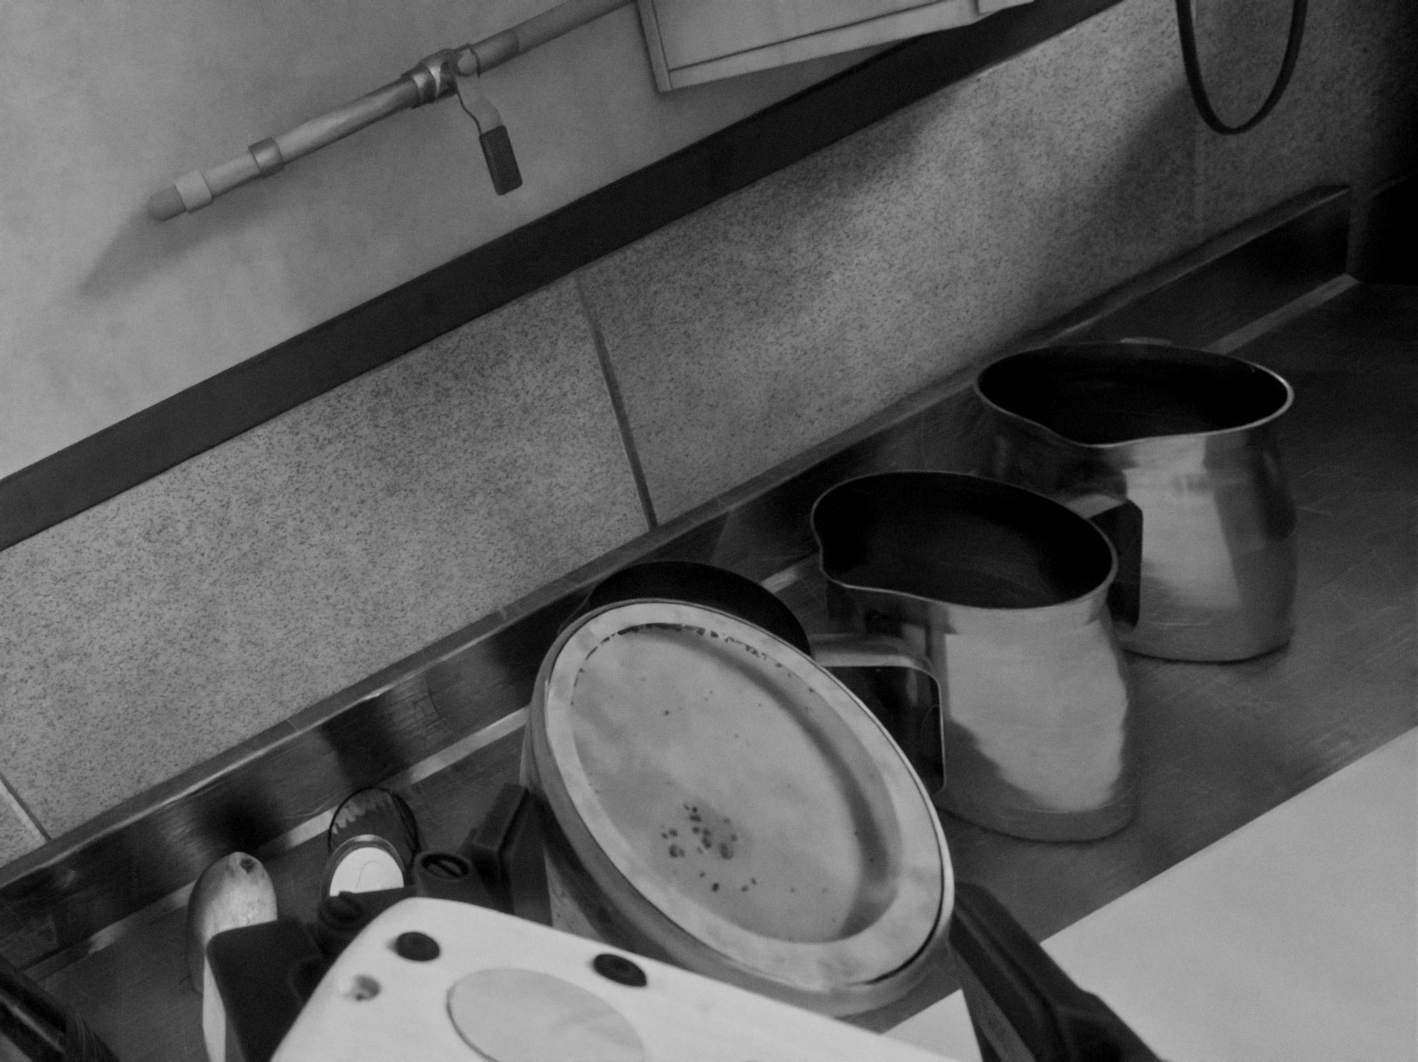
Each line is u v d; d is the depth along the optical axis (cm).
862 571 43.0
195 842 50.3
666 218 46.5
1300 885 29.6
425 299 44.8
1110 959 29.9
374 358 45.2
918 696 34.0
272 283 43.7
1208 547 35.6
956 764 34.9
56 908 49.5
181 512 46.0
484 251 44.8
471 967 7.8
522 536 51.5
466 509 50.0
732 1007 7.3
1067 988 8.3
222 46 39.7
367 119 36.9
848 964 10.0
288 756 49.8
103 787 50.4
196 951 43.0
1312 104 54.8
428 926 8.8
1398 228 60.0
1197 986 28.3
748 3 35.7
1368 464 43.6
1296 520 35.4
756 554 53.0
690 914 10.8
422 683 50.3
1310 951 28.0
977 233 52.0
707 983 7.8
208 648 49.0
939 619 32.4
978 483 37.0
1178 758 35.0
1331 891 29.1
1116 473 36.8
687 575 40.4
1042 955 9.0
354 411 46.4
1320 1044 26.0
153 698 49.3
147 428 43.6
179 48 39.3
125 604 47.0
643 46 44.2
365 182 43.2
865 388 53.8
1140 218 54.5
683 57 41.2
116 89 39.2
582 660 14.3
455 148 43.6
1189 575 36.4
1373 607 37.1
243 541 47.4
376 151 42.8
